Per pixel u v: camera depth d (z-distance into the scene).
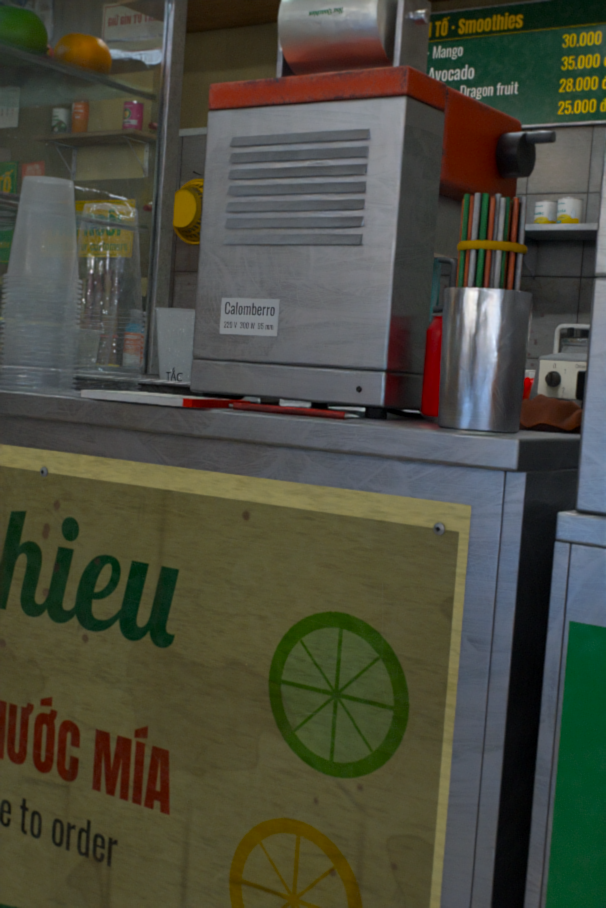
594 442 1.061
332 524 1.212
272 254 1.373
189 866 1.318
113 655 1.376
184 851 1.322
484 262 1.161
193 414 1.283
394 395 1.312
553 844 1.075
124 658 1.367
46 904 1.440
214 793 1.298
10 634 1.469
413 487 1.161
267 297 1.378
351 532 1.200
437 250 1.443
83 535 1.400
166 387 1.558
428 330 1.302
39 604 1.441
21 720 1.460
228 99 1.406
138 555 1.354
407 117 1.283
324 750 1.220
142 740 1.354
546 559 1.150
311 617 1.227
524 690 1.137
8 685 1.472
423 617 1.156
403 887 1.171
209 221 1.423
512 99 3.881
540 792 1.081
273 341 1.374
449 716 1.142
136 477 1.355
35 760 1.448
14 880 1.470
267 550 1.256
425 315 1.350
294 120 1.355
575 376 3.227
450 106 1.352
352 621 1.200
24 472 1.453
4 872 1.479
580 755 1.060
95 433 1.389
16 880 1.468
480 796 1.125
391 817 1.178
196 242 4.614
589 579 1.054
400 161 1.282
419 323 1.341
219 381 1.417
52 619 1.430
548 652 1.076
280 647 1.248
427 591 1.153
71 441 1.410
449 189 1.391
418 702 1.160
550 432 1.271
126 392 1.353
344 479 1.204
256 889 1.268
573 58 3.767
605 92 3.711
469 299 1.147
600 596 1.049
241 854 1.279
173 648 1.327
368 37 1.353
